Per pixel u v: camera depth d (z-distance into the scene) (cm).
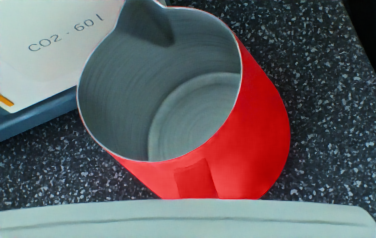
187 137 47.3
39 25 40.1
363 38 115.3
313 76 46.4
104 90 41.7
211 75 48.1
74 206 9.4
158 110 48.4
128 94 44.7
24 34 40.4
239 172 40.2
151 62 44.6
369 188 43.5
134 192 47.5
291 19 47.9
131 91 44.9
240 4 49.1
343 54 46.2
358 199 43.5
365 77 45.5
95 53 39.0
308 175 44.7
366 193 43.5
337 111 45.3
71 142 49.7
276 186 45.1
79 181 48.7
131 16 40.0
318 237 8.5
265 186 43.8
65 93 48.1
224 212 9.0
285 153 44.2
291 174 45.0
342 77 45.9
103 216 9.0
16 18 38.9
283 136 43.1
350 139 44.6
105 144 39.5
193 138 47.2
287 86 46.7
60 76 45.3
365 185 43.6
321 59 46.5
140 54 42.9
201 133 47.1
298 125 45.8
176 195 41.3
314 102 45.9
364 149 44.2
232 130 36.7
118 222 8.8
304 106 46.0
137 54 42.6
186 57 46.1
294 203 9.4
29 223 9.0
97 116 40.6
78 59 44.2
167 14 39.3
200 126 47.3
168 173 37.5
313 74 46.4
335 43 46.6
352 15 117.7
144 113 47.4
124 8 39.3
